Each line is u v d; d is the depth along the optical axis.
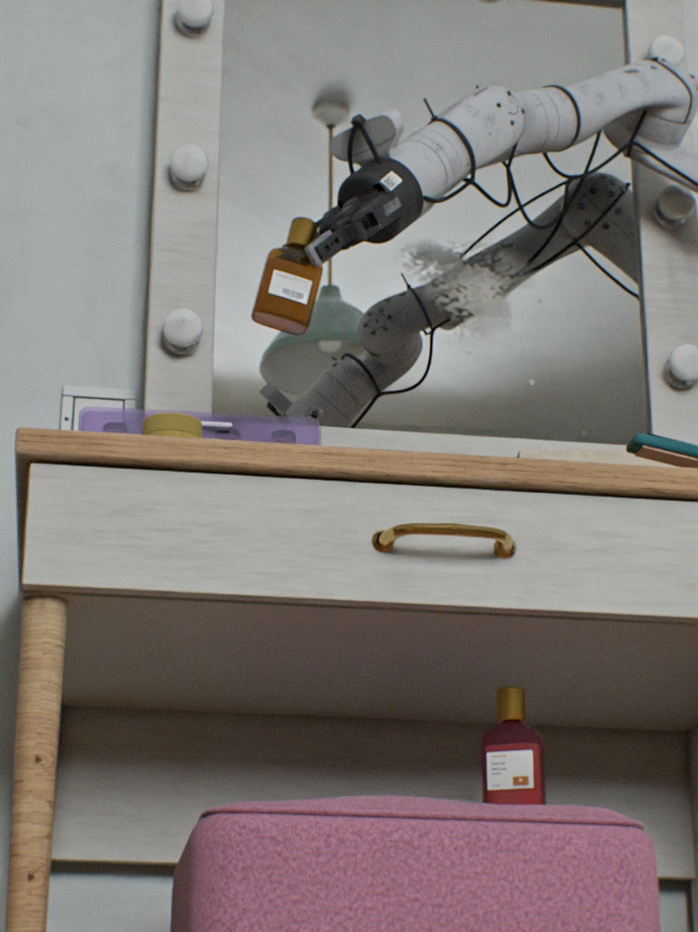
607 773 2.019
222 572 1.599
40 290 2.168
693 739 2.025
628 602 1.645
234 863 1.500
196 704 1.948
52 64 2.278
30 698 1.561
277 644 1.732
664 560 1.665
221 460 1.620
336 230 1.736
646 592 1.651
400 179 1.806
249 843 1.506
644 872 1.551
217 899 1.491
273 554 1.612
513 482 1.657
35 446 1.599
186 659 1.783
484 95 1.910
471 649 1.745
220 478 1.629
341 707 1.956
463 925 1.508
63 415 2.107
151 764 1.948
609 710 1.962
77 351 2.148
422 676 1.837
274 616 1.648
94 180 2.230
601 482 1.667
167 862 1.915
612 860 1.546
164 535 1.603
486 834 1.539
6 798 1.955
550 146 2.012
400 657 1.772
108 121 2.261
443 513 1.649
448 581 1.627
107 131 2.256
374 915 1.500
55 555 1.582
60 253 2.189
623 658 1.771
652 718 1.995
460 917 1.510
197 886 1.507
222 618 1.654
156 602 1.610
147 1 2.330
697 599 1.656
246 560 1.606
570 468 1.668
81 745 1.944
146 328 2.171
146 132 2.264
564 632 1.690
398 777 1.983
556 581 1.642
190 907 1.511
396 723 2.003
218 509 1.619
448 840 1.532
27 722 1.554
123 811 1.926
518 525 1.656
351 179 1.808
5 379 2.122
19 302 2.159
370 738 1.993
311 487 1.639
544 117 1.981
